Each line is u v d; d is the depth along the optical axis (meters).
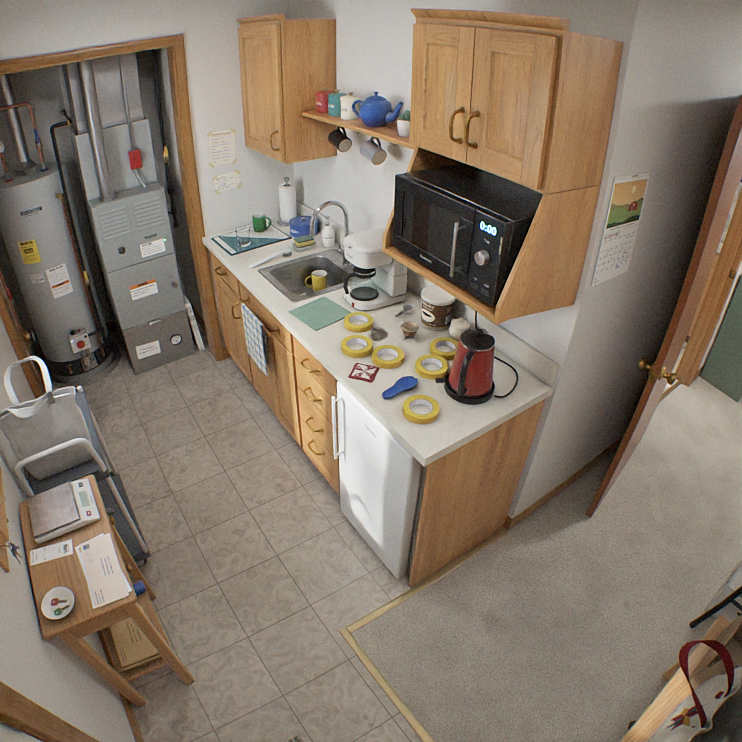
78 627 1.256
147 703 1.683
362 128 1.962
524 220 1.323
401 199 1.621
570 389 1.936
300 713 1.700
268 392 2.879
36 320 2.921
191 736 1.596
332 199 2.752
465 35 1.208
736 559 2.137
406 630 1.996
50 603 1.221
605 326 1.836
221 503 2.520
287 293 2.363
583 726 1.606
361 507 2.196
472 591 2.137
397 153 2.144
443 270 1.574
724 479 2.566
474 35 1.184
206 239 2.880
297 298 2.327
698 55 1.300
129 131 2.604
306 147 2.427
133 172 2.780
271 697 1.748
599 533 2.348
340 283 2.615
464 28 1.199
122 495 2.365
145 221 2.824
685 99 1.385
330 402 2.129
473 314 2.083
